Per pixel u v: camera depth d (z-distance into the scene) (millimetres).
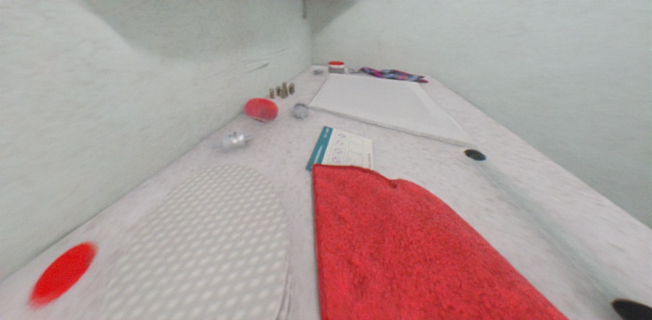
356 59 697
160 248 108
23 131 121
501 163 193
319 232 131
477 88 517
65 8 136
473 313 88
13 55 117
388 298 98
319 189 166
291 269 108
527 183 168
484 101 514
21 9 119
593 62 401
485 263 100
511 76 475
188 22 233
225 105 303
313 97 402
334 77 541
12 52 116
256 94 393
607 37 386
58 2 133
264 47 417
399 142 234
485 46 492
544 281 104
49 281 109
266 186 148
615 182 415
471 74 519
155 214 129
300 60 666
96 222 147
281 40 503
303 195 164
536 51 444
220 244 109
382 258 114
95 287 108
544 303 86
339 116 310
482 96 514
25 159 123
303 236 131
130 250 107
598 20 388
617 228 129
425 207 133
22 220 122
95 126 155
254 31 376
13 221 119
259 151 227
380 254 116
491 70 494
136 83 182
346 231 131
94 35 152
